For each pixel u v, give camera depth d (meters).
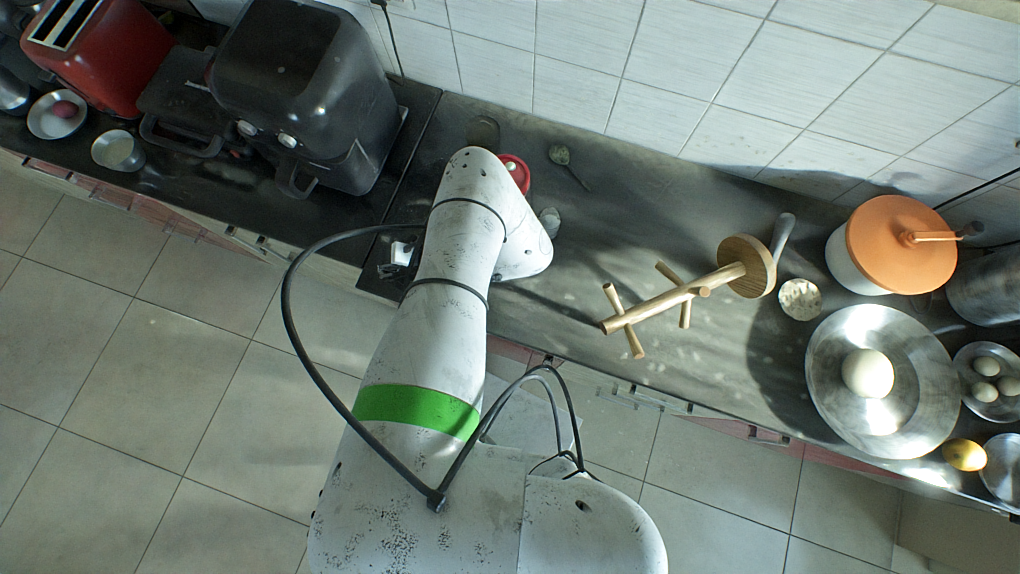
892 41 0.658
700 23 0.733
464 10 0.872
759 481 1.688
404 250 0.710
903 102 0.745
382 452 0.311
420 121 1.107
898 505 1.665
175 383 1.790
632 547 0.315
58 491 1.688
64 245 1.944
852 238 0.894
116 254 1.932
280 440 1.732
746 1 0.674
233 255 1.929
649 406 1.225
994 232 0.961
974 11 0.424
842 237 0.937
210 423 1.750
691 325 0.972
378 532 0.306
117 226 1.966
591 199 1.050
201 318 1.858
